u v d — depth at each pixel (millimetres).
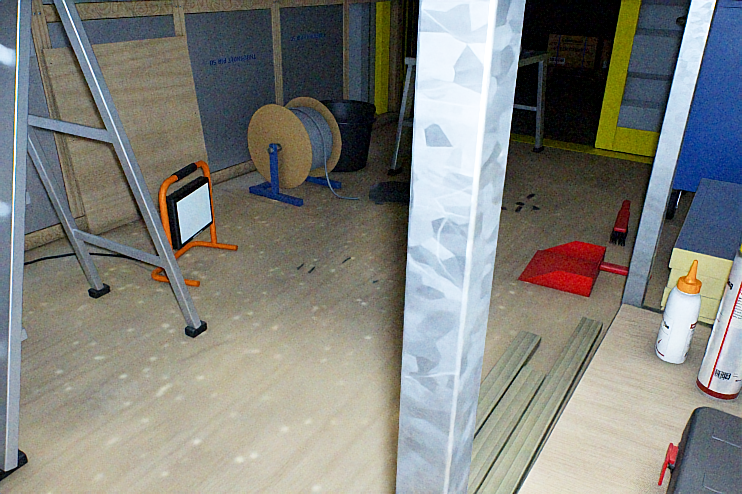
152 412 1171
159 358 1332
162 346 1374
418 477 399
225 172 2432
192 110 2169
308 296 1594
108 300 1557
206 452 1078
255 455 1073
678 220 2130
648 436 893
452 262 322
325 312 1521
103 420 1148
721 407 956
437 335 346
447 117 293
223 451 1081
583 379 1015
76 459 1057
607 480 814
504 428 1112
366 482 1021
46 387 1234
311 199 2258
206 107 2274
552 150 2934
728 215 1508
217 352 1356
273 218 2082
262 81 2489
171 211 1574
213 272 1709
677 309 1021
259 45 2424
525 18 9857
